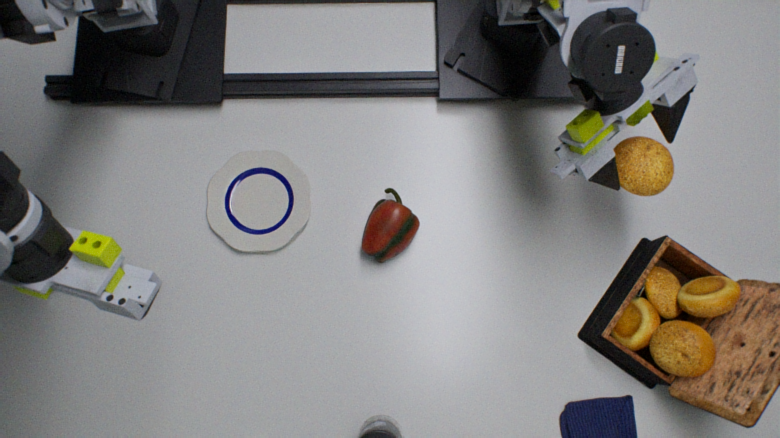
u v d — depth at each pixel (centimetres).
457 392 83.3
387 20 94.5
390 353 84.5
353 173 89.7
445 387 83.5
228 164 88.4
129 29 82.5
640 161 67.2
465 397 83.2
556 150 65.4
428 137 90.6
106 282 49.9
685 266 82.5
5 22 53.5
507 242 87.3
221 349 84.9
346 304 85.9
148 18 81.6
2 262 42.6
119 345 85.2
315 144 90.6
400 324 85.2
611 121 62.2
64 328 85.7
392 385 83.6
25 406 83.7
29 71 93.5
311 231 88.0
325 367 84.2
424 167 89.7
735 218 87.6
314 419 82.9
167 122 91.6
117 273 51.3
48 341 85.4
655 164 67.0
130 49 88.0
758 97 91.2
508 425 82.4
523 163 89.6
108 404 83.6
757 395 66.4
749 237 87.0
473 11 89.5
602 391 83.1
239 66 93.3
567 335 84.6
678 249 79.8
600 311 84.6
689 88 64.5
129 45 86.9
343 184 89.3
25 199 45.7
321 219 88.3
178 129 91.4
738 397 68.1
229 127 91.3
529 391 83.2
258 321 85.6
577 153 64.4
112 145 91.0
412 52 93.3
